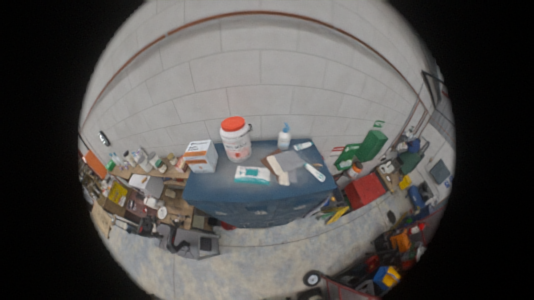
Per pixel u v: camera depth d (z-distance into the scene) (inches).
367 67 17.08
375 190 48.72
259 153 27.90
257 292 29.28
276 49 16.29
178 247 23.13
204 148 20.58
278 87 22.27
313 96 24.19
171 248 20.02
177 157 33.55
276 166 23.43
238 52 16.03
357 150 42.33
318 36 13.81
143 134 23.84
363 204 43.90
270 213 28.61
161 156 32.50
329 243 53.68
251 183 21.57
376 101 24.53
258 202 19.65
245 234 63.01
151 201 40.24
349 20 9.18
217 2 7.20
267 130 30.43
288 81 21.39
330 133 33.49
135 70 10.24
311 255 49.15
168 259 33.07
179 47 12.00
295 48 16.15
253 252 53.10
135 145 25.92
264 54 16.92
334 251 47.85
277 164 23.99
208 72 17.77
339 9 7.74
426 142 38.12
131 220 33.22
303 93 23.58
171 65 14.10
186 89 19.08
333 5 7.36
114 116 14.15
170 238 23.56
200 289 23.22
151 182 28.21
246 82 20.78
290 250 53.91
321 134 33.44
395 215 50.50
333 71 19.40
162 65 13.19
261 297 26.09
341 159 45.38
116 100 11.53
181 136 27.85
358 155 41.90
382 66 15.48
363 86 21.36
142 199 43.00
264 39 14.66
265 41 14.97
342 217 67.63
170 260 33.19
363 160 38.80
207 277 32.94
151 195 27.44
